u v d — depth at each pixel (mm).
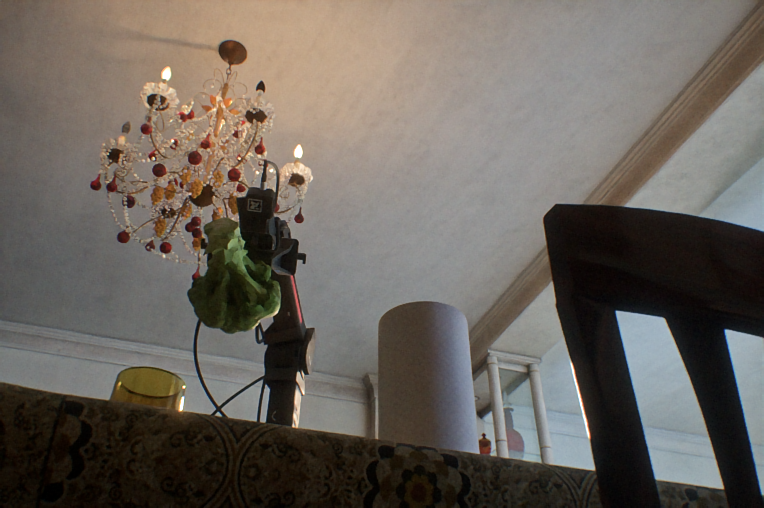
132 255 4139
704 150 3164
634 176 3418
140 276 4314
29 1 2778
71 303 4576
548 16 2798
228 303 1016
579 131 3293
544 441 4386
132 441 591
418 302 890
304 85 3097
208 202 2421
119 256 4149
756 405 5667
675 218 606
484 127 3281
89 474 574
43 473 566
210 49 2950
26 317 4727
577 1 2742
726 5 2746
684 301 571
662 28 2835
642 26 2828
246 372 5172
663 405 5692
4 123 3306
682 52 2927
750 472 561
